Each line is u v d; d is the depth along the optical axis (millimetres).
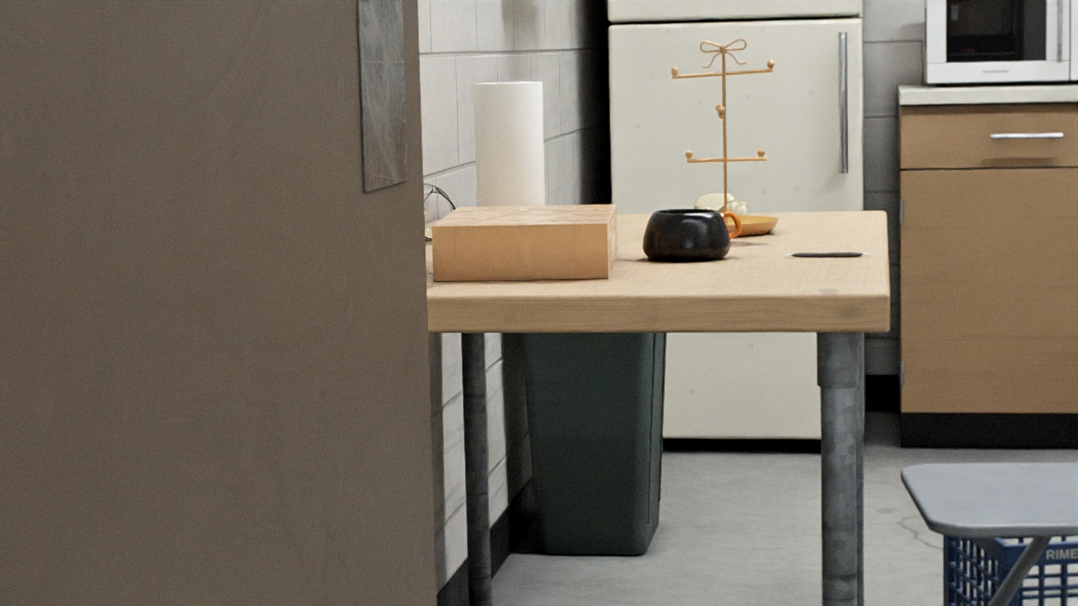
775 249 2851
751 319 2353
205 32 847
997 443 5174
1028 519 2446
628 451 4125
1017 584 2803
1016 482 2651
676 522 4454
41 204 681
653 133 5100
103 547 734
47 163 686
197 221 836
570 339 4104
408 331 1209
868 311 2331
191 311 828
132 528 762
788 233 3085
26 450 668
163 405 795
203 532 842
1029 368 5069
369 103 1113
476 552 3557
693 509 4574
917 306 5095
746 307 2353
